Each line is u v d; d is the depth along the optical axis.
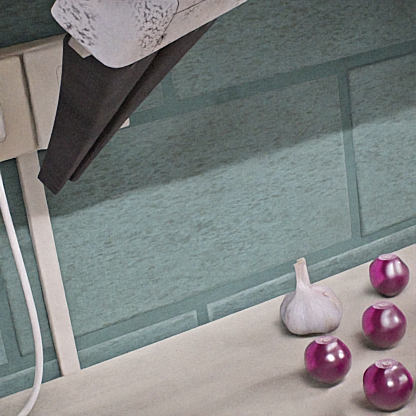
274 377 0.888
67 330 0.933
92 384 0.919
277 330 0.972
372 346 0.915
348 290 1.033
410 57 1.069
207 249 1.000
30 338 0.927
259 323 0.991
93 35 0.402
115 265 0.954
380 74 1.054
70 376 0.938
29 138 0.832
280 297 1.040
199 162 0.972
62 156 0.510
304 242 1.058
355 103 1.046
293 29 0.988
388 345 0.895
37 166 0.880
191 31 0.470
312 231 1.060
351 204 1.079
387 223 1.108
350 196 1.075
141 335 0.987
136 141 0.934
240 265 1.025
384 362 0.805
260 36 0.971
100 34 0.400
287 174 1.027
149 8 0.401
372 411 0.812
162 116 0.942
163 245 0.974
